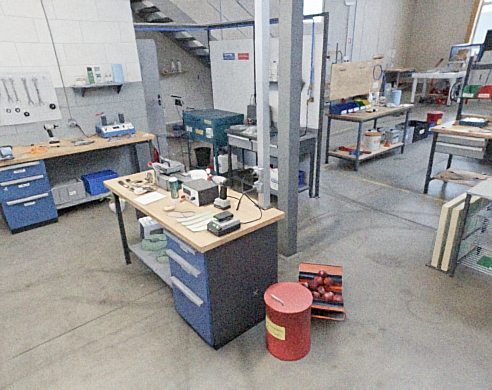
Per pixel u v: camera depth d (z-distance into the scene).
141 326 2.791
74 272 3.509
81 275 3.457
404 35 13.994
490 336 2.615
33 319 2.927
